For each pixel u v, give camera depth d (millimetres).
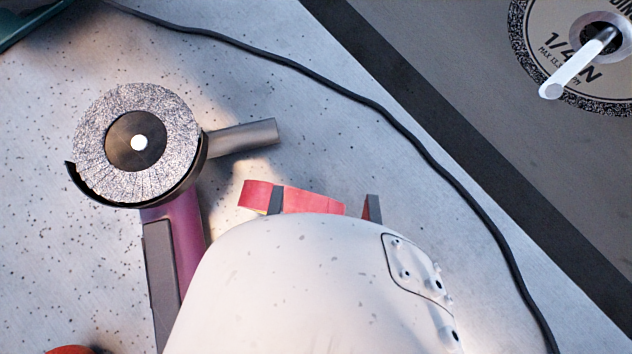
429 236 388
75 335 366
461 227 390
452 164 404
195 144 318
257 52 424
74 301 373
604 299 376
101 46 431
